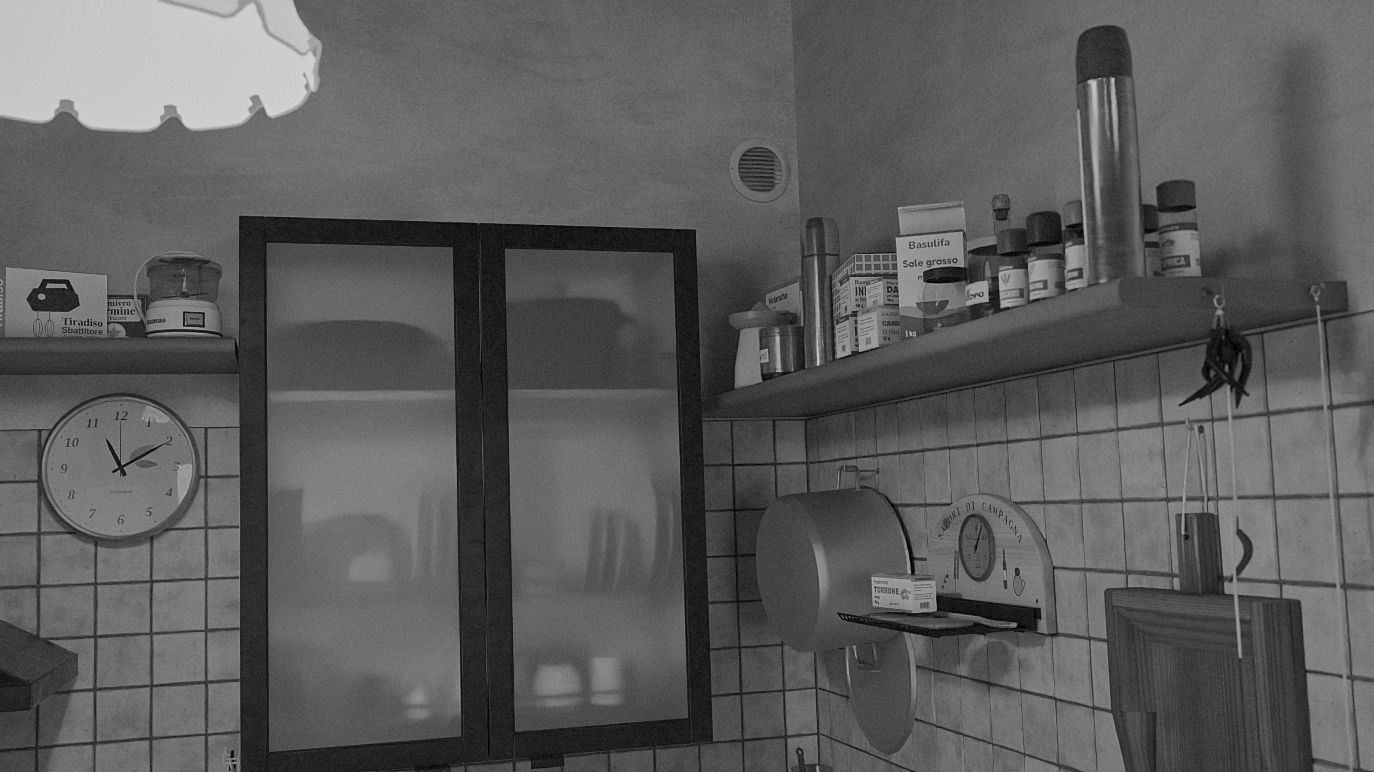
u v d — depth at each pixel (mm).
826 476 2985
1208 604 1656
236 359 2500
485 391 2536
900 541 2559
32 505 2611
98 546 2639
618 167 3033
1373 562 1478
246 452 2401
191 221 2754
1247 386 1670
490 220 2936
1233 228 1704
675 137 3080
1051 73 2108
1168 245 1513
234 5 1132
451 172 2921
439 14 2946
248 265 2432
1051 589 2090
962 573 2337
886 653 2657
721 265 3083
